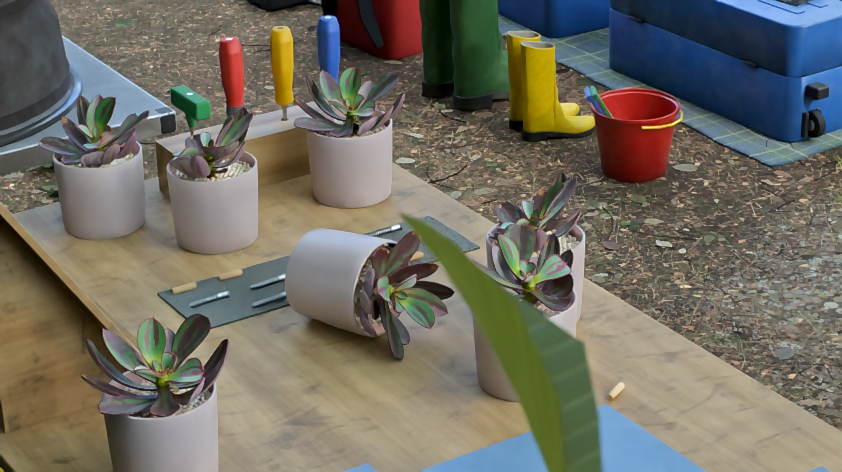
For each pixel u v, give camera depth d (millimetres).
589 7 5407
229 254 2445
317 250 2218
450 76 5029
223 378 2162
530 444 1983
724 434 2024
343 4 5378
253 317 2291
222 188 2407
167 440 1902
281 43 2596
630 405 2083
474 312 328
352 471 1947
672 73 4960
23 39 2975
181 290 2343
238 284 2363
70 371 2085
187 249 2457
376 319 2219
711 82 4845
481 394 2113
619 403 2087
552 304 2083
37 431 2071
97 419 2090
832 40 4629
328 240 2224
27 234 1953
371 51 5336
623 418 2023
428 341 2225
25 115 2986
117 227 2492
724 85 4807
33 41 2991
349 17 5373
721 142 4698
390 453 2010
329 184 2549
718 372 2141
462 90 4922
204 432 1924
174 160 2415
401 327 2224
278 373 2168
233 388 2141
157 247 2470
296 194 2605
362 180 2541
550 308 2066
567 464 322
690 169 4567
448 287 2245
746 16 4677
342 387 2136
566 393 335
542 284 2118
